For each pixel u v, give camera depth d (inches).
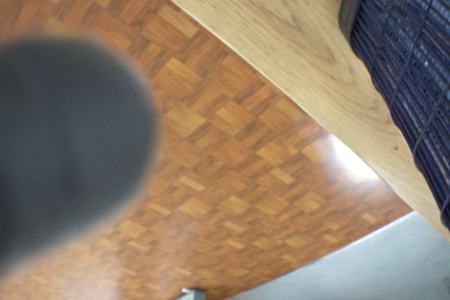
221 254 94.52
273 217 82.41
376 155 24.37
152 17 47.42
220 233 86.76
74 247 91.64
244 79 55.28
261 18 17.11
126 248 91.68
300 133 63.70
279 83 19.92
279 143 65.34
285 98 58.07
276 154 67.38
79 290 113.39
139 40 49.85
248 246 91.77
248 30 17.57
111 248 91.74
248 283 108.93
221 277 105.11
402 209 82.70
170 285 109.02
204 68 53.66
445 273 115.16
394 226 88.24
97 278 105.77
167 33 49.28
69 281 108.15
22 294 118.98
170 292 113.20
